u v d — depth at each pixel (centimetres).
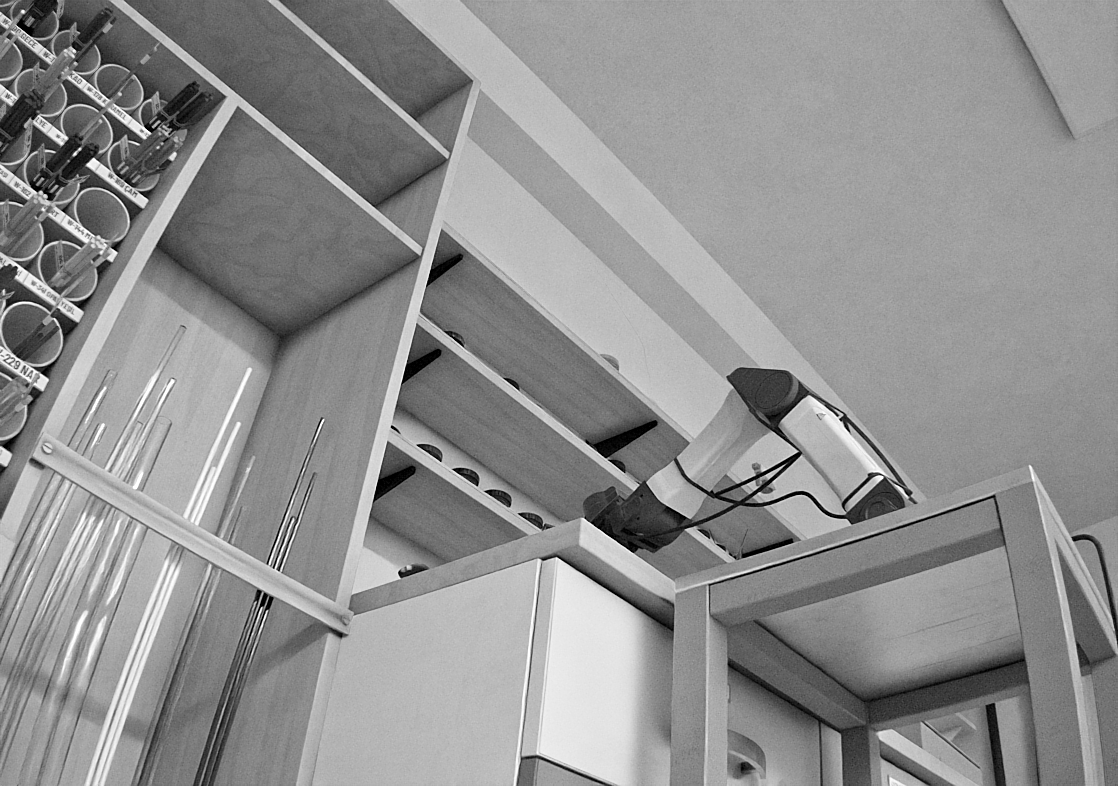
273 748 91.3
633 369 245.1
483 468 183.0
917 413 333.6
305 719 90.8
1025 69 224.9
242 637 90.9
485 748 76.6
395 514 152.3
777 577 83.1
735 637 88.6
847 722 104.9
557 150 234.3
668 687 90.7
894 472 109.5
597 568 87.4
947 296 289.6
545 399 202.5
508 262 218.9
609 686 83.7
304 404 132.5
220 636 110.7
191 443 130.2
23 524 104.7
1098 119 228.6
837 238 276.3
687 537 195.5
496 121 223.4
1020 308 290.3
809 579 80.8
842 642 95.7
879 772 103.4
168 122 112.3
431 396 166.7
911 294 290.4
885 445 348.9
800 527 289.9
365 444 114.9
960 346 306.0
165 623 115.4
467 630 86.8
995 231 267.8
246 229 134.4
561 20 229.6
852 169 256.8
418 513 151.5
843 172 257.9
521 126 224.7
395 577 154.1
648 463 217.0
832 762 111.7
